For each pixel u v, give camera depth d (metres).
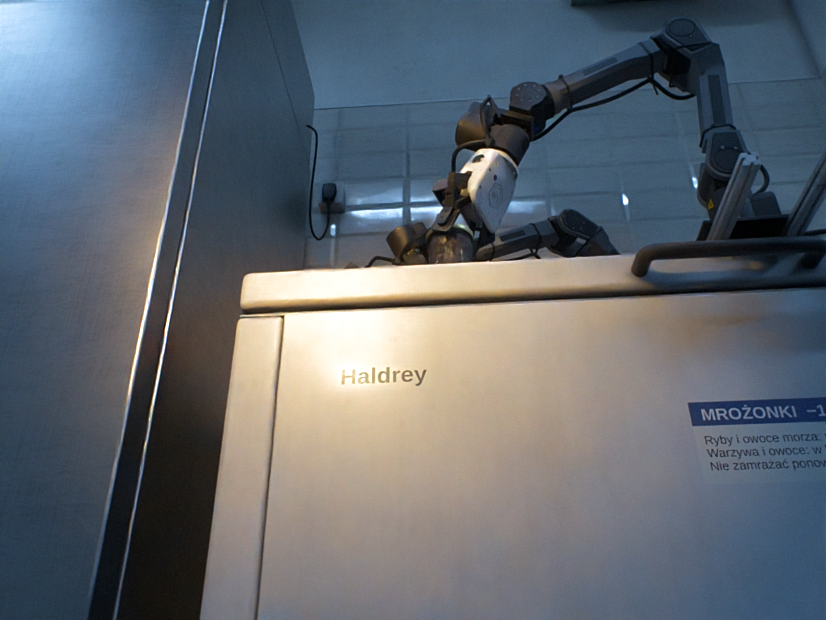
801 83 2.181
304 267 1.975
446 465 0.852
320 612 0.780
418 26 2.430
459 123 1.187
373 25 2.449
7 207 1.056
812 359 0.885
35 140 1.120
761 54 2.253
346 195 2.090
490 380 0.902
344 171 2.136
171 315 1.024
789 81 2.189
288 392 0.913
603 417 0.867
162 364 0.985
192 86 1.160
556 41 2.347
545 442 0.857
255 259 1.472
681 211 1.979
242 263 1.380
